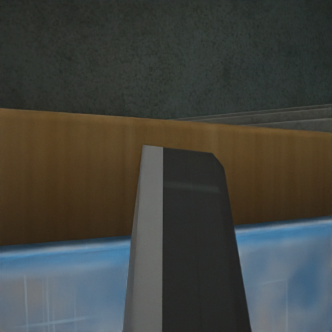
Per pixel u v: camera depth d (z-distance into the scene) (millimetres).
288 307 262
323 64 1540
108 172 218
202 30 1325
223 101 1353
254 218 256
